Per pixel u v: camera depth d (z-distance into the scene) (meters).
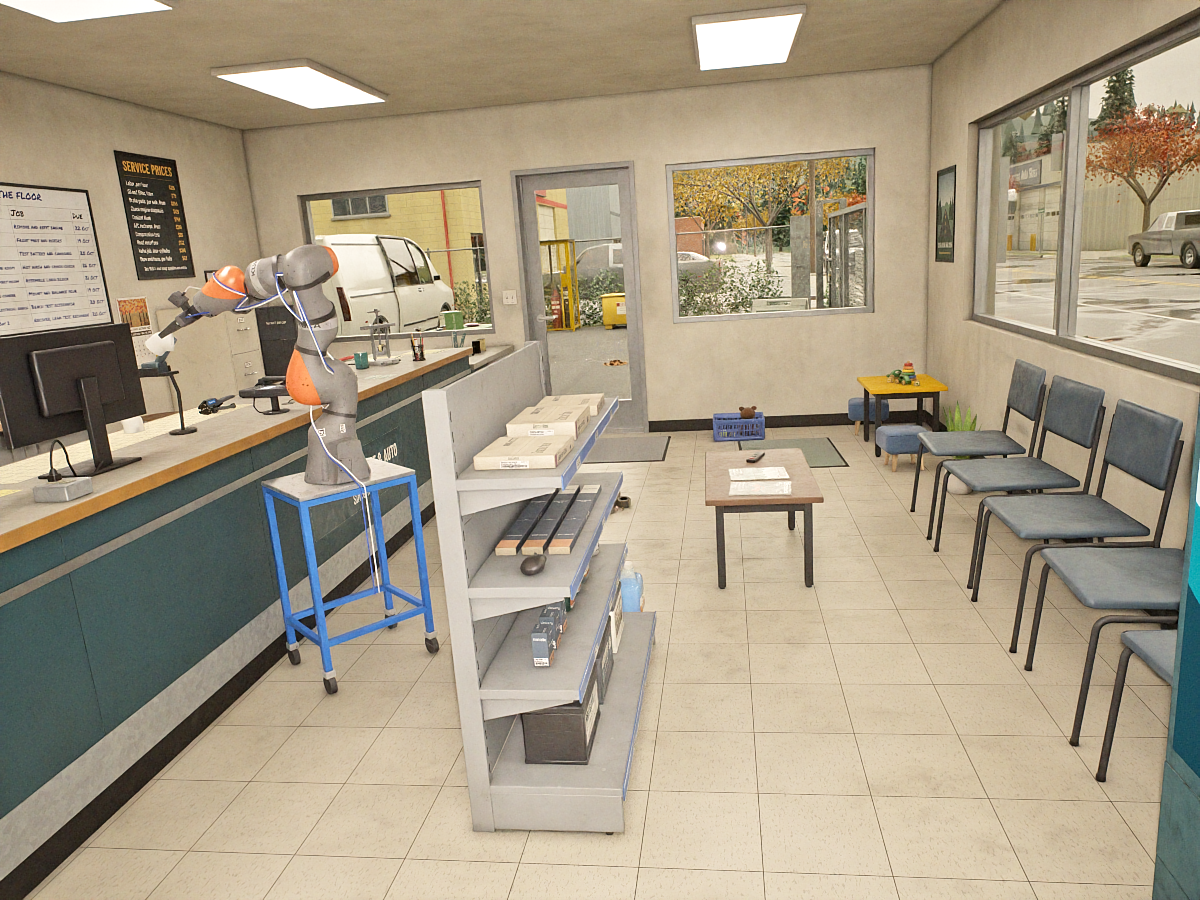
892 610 3.417
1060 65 3.887
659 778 2.430
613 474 3.081
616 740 2.386
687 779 2.417
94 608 2.379
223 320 5.787
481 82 5.773
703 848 2.134
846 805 2.259
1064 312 4.141
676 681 2.971
